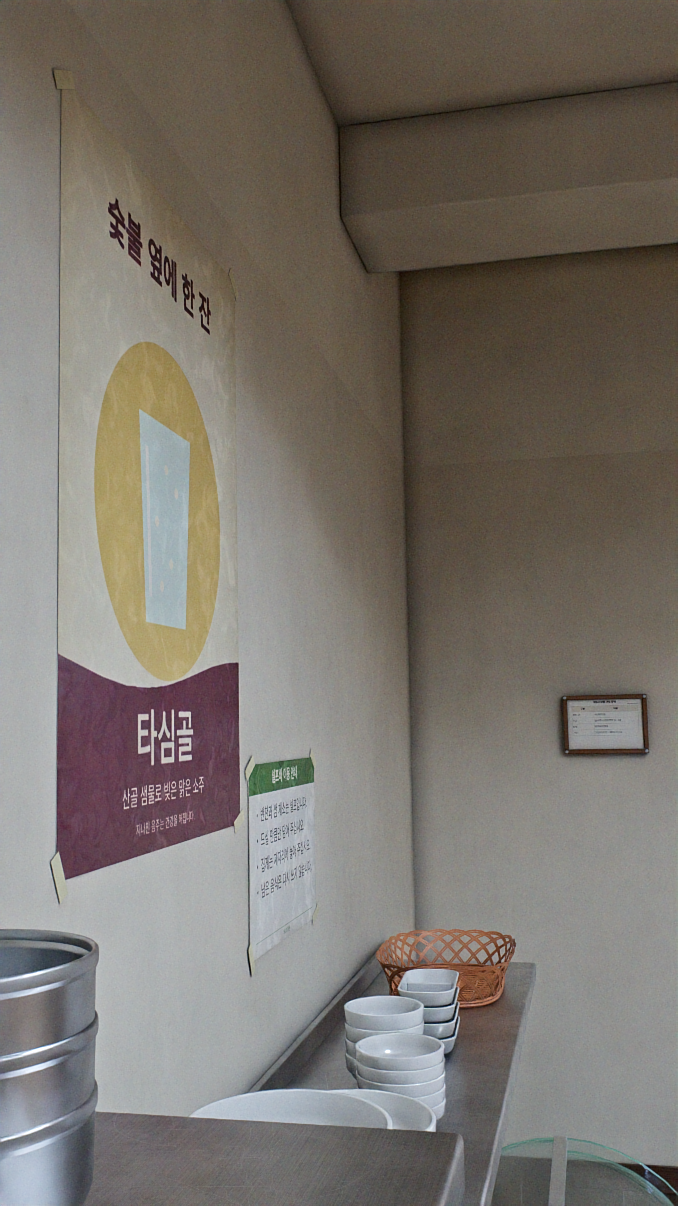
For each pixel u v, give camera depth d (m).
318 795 1.525
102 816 0.847
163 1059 0.947
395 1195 0.441
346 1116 0.870
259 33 1.389
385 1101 1.055
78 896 0.804
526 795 2.277
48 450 0.787
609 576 2.287
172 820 0.988
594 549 2.300
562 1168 1.722
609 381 2.329
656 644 2.253
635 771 2.236
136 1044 0.893
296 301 1.519
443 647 2.345
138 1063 0.895
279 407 1.409
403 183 1.816
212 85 1.193
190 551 1.063
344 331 1.833
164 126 1.044
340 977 1.609
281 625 1.375
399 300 2.440
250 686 1.237
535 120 1.780
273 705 1.325
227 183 1.231
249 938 1.195
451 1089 1.241
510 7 1.553
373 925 1.864
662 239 1.940
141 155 0.984
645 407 2.308
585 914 2.227
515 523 2.340
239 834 1.176
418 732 2.338
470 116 1.804
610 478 2.308
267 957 1.258
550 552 2.318
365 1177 0.459
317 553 1.579
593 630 2.283
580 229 1.894
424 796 2.321
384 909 1.967
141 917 0.914
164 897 0.964
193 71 1.133
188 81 1.116
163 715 0.977
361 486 1.921
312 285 1.618
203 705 1.080
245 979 1.176
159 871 0.956
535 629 2.308
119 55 0.944
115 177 0.923
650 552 2.275
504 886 2.267
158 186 1.022
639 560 2.278
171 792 0.988
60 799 0.781
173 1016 0.973
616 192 1.764
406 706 2.301
